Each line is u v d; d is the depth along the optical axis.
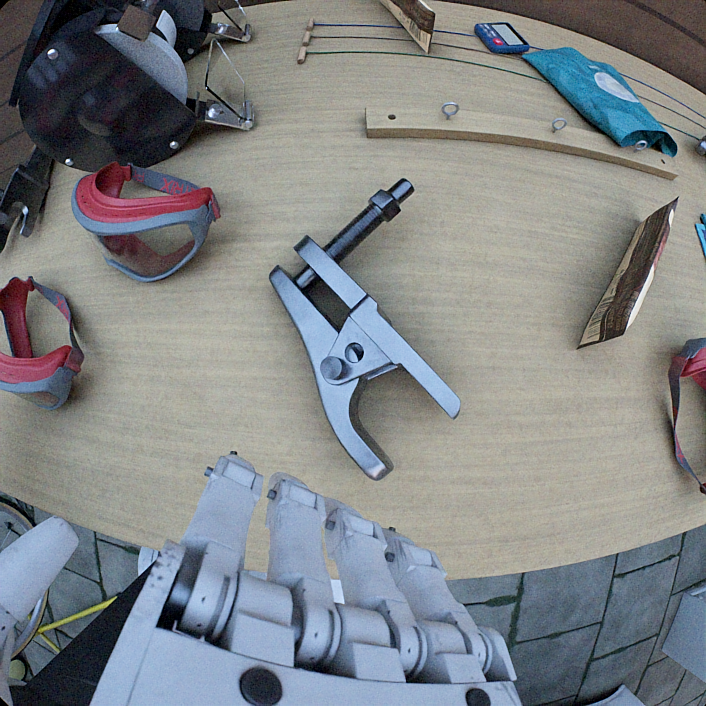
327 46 0.315
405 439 0.241
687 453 0.228
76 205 0.204
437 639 0.052
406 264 0.262
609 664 0.845
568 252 0.262
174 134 0.260
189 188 0.270
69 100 0.171
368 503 0.234
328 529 0.095
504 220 0.268
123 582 0.975
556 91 0.299
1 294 0.227
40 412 0.250
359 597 0.063
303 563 0.063
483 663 0.052
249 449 0.242
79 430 0.246
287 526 0.076
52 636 0.902
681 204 0.272
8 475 0.239
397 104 0.293
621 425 0.236
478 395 0.245
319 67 0.307
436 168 0.278
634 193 0.274
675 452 0.222
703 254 0.261
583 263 0.260
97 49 0.142
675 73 0.334
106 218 0.200
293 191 0.276
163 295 0.264
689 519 0.216
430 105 0.292
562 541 0.223
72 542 0.055
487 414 0.242
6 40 0.242
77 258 0.275
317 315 0.224
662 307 0.252
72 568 0.978
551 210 0.269
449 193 0.273
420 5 0.254
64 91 0.161
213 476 0.078
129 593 0.320
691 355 0.201
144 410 0.248
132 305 0.264
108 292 0.267
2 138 0.487
